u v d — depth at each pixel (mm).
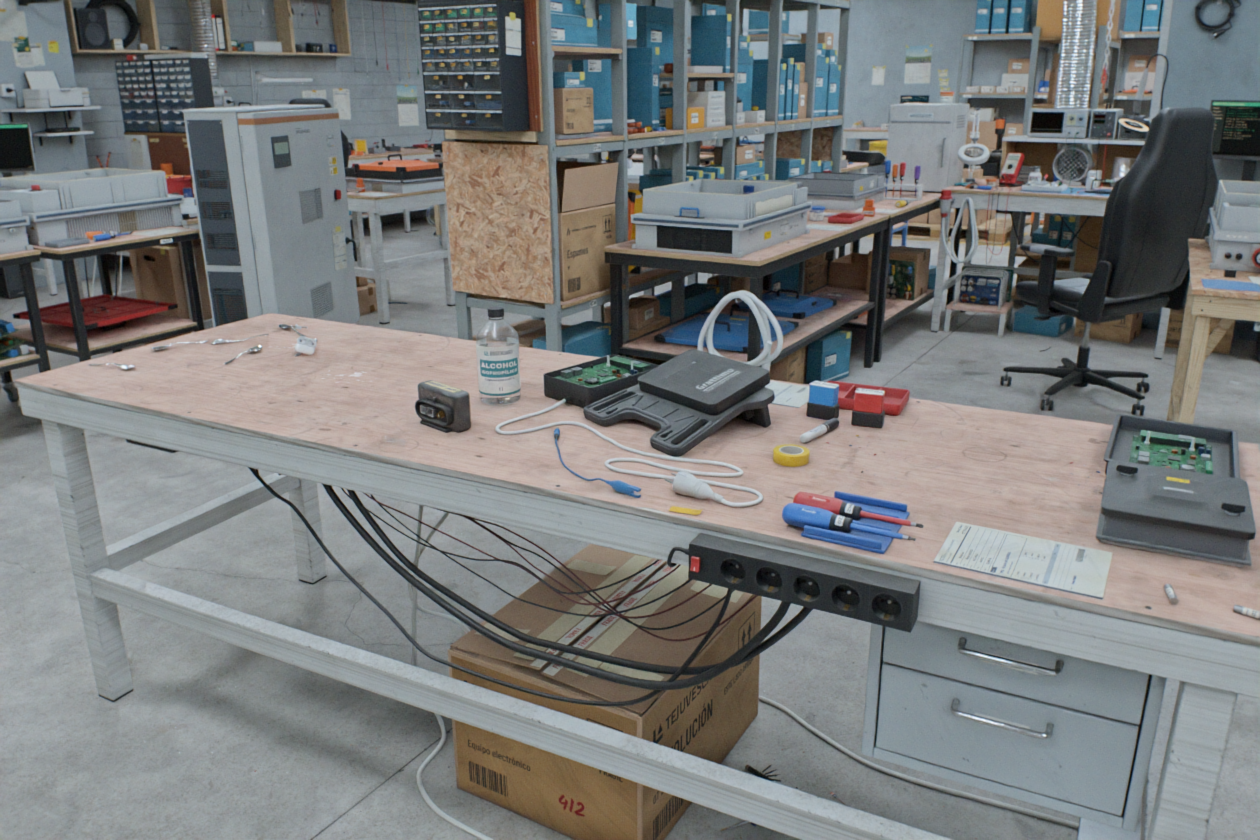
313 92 9715
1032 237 6711
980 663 1401
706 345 4211
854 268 6166
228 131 4364
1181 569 1316
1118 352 5454
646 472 1654
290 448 1848
